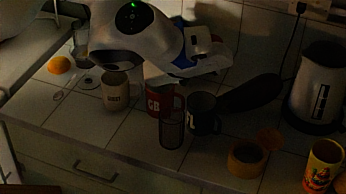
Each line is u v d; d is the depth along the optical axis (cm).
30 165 137.7
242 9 137.6
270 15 135.1
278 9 132.8
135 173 117.9
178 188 114.9
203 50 87.6
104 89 120.2
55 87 132.5
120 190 126.3
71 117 122.8
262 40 141.8
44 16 163.7
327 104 113.3
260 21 137.8
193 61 90.0
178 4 145.5
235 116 124.2
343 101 117.5
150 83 101.3
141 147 114.9
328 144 101.4
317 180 99.8
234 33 144.3
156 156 112.7
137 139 117.0
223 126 121.2
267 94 120.1
